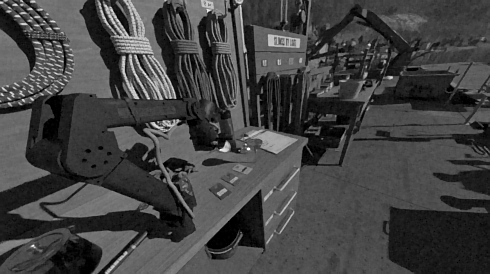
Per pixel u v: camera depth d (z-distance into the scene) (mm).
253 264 890
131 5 461
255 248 961
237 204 505
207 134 496
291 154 761
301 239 1091
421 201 1287
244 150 791
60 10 411
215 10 671
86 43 461
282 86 1171
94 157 193
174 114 342
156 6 561
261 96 2050
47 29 380
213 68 771
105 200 573
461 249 957
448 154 1828
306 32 2084
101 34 479
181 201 358
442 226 1090
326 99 1551
